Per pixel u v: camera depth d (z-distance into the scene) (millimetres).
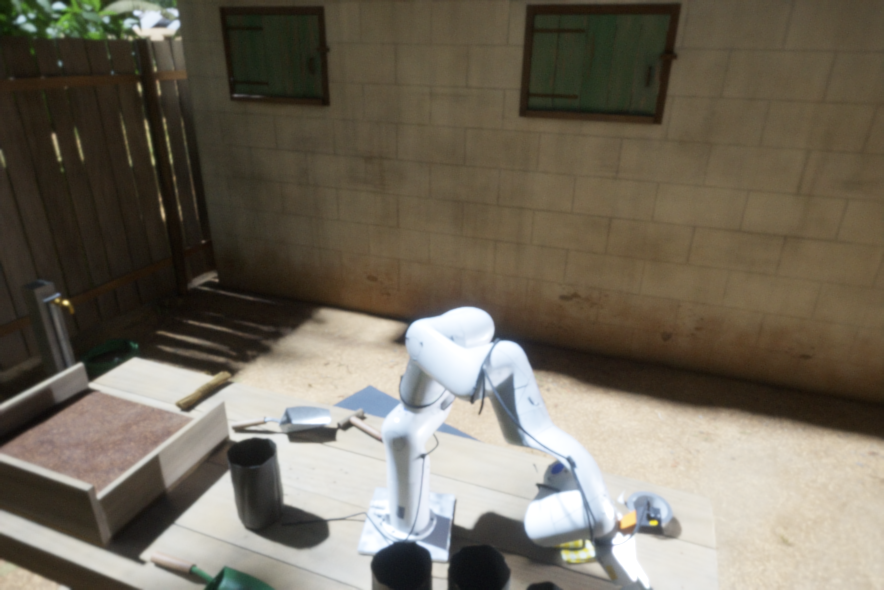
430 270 3937
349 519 1359
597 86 3132
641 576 1016
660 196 3237
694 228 3237
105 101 3684
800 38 2747
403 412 1204
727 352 3436
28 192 3313
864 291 3058
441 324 991
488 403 3205
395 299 4129
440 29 3313
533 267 3665
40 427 1573
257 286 4542
